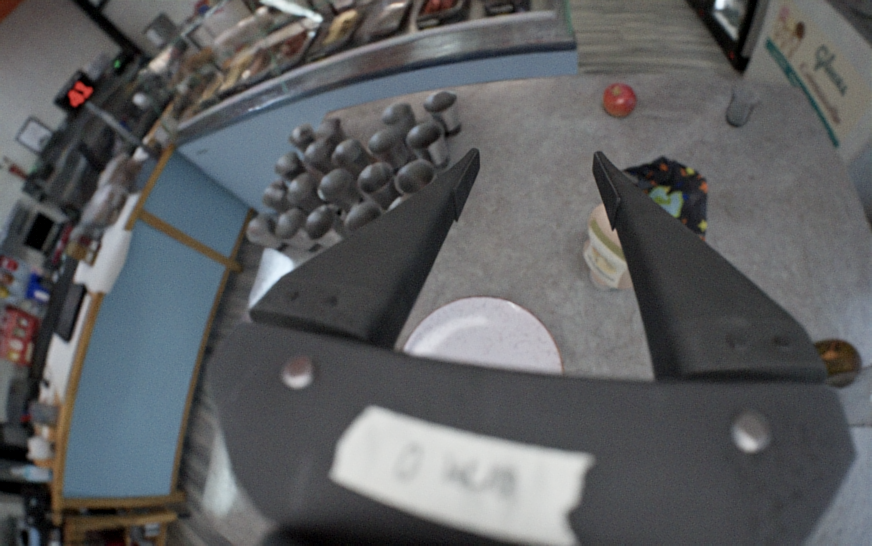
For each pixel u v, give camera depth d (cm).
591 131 61.0
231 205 196.4
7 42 118.0
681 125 54.1
